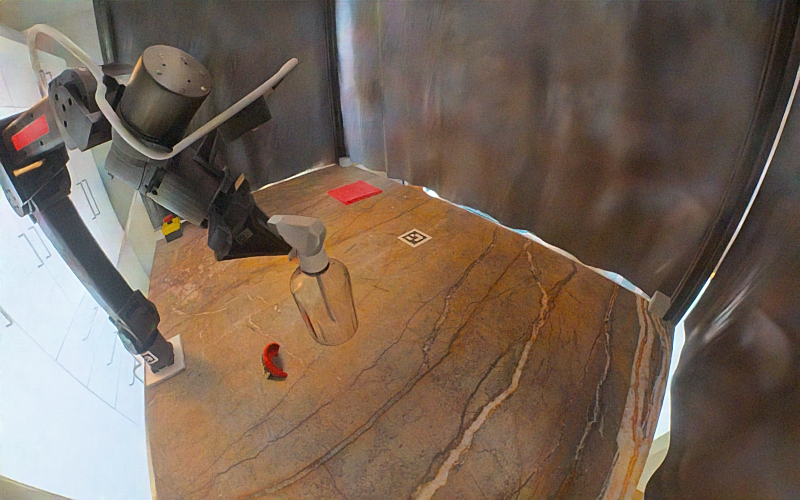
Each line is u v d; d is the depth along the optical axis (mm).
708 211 291
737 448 84
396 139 929
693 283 322
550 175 570
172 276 562
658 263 416
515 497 209
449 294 510
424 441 286
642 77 304
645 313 411
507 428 289
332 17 830
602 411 277
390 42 733
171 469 202
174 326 424
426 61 686
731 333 174
